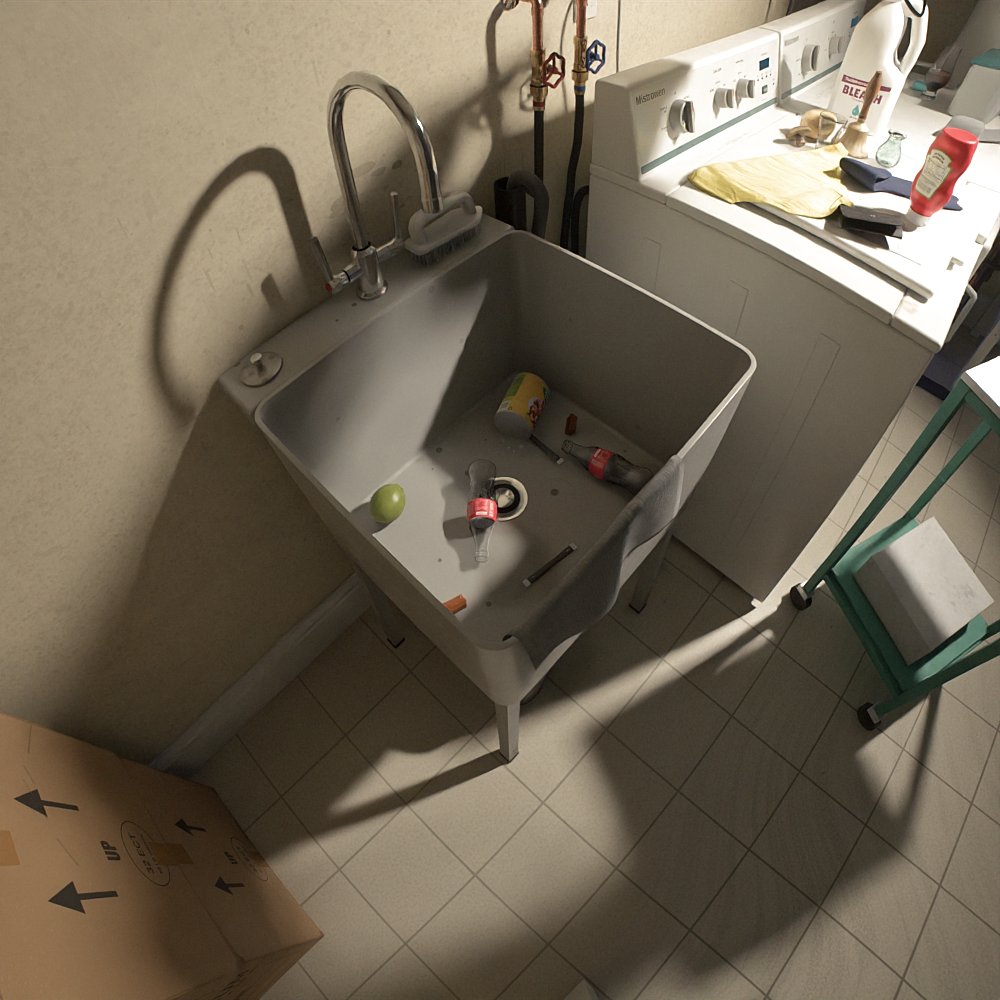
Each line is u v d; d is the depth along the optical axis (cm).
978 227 82.3
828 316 80.6
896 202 86.0
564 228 116.8
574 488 102.6
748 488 120.9
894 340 73.6
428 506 102.4
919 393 182.8
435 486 104.6
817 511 108.4
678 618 145.4
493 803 124.0
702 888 109.3
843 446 93.8
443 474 105.9
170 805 97.1
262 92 59.1
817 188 86.8
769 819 115.9
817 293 79.6
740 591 147.9
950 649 111.2
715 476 127.0
